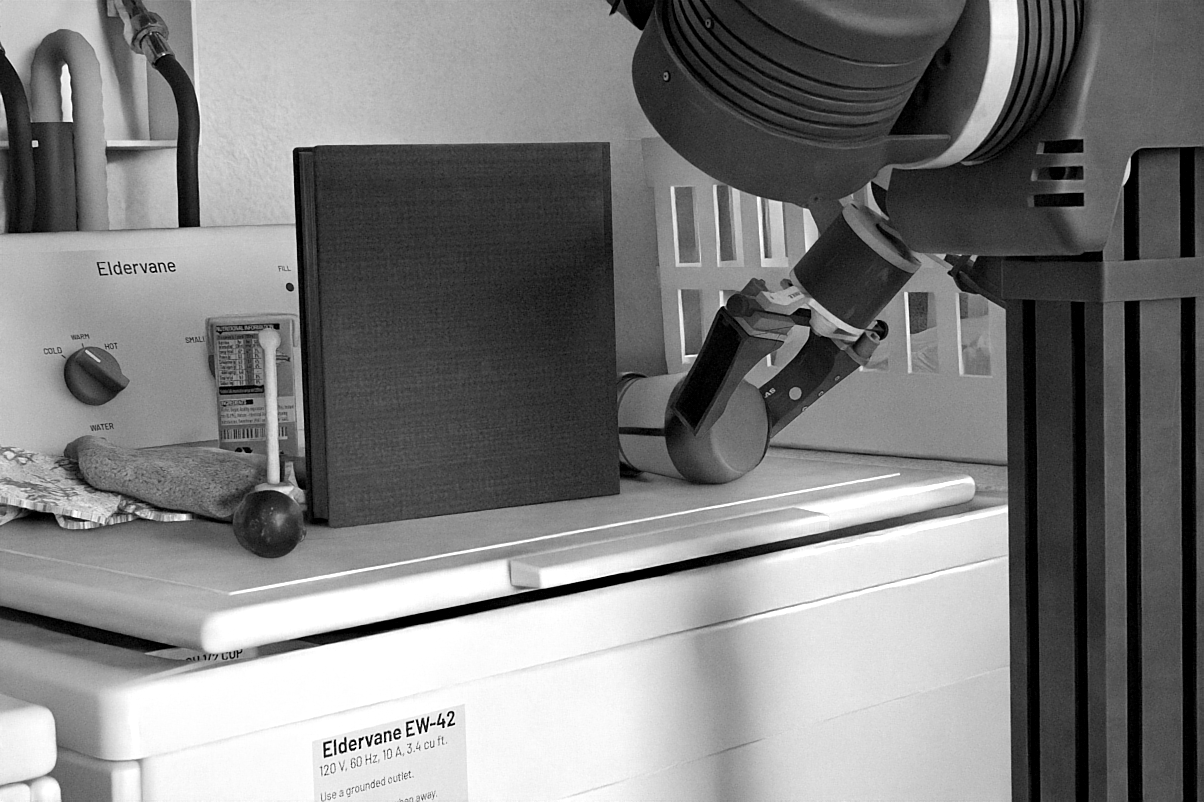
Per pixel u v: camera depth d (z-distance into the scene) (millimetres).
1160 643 869
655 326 2242
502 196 1205
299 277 1168
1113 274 842
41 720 857
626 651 1090
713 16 761
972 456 1543
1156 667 869
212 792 915
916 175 871
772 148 773
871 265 1219
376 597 993
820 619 1198
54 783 863
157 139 1787
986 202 829
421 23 2003
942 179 855
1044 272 869
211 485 1193
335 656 959
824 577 1199
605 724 1081
